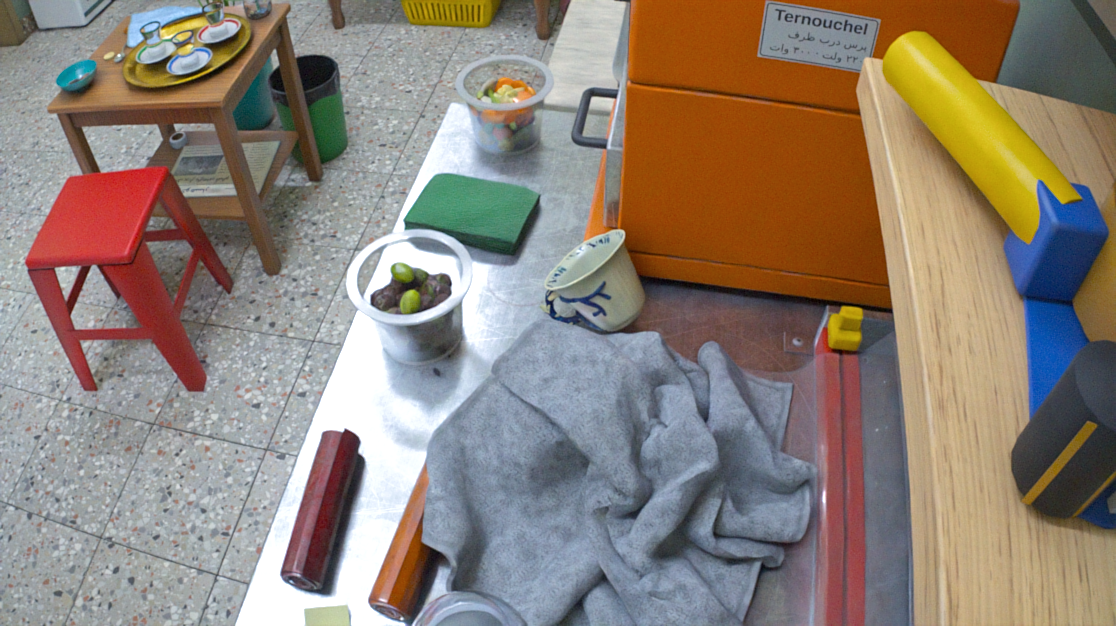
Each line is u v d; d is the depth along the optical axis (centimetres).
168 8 184.2
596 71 104.6
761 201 63.0
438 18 273.7
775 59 53.2
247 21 173.4
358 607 53.4
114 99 159.0
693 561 54.7
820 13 49.7
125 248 146.1
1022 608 21.2
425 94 248.4
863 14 49.0
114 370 178.7
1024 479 23.0
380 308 64.7
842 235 63.9
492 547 55.8
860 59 51.6
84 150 172.0
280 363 180.1
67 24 297.2
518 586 54.0
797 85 54.4
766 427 61.9
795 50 52.3
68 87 158.3
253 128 235.9
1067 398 20.7
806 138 57.6
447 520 53.4
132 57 168.0
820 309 70.7
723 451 56.8
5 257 206.0
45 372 178.0
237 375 177.9
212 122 163.2
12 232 213.1
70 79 164.2
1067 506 22.0
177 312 164.9
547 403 54.4
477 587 53.9
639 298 66.6
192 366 170.3
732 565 54.2
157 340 162.5
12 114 257.9
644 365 58.0
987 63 49.1
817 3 49.2
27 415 169.4
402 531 54.4
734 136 58.9
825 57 52.1
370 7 288.9
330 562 55.6
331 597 53.8
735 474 58.4
